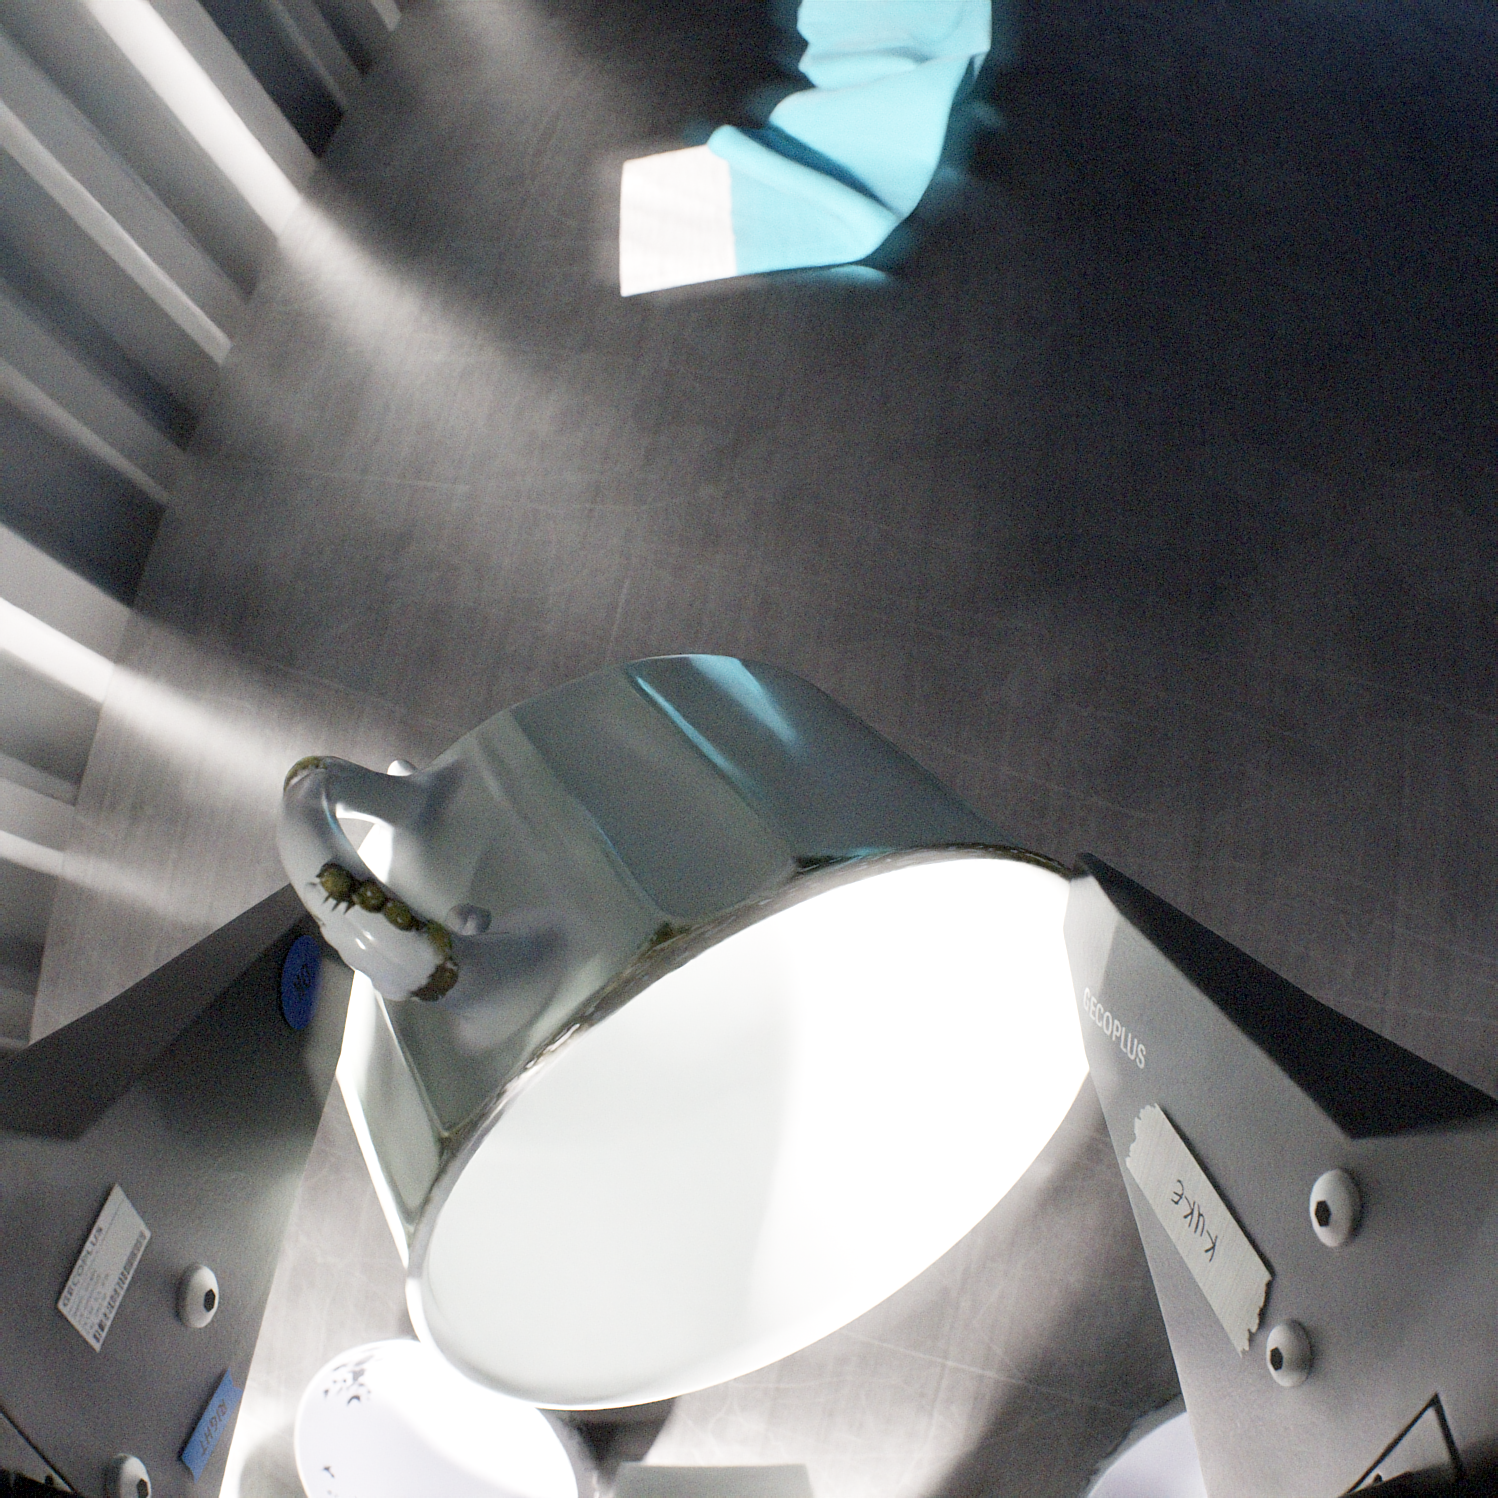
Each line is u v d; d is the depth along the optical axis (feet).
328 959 0.380
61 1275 0.220
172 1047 0.279
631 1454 1.084
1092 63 1.442
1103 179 1.376
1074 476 1.271
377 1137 0.402
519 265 1.541
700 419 1.398
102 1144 0.244
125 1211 0.250
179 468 1.696
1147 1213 0.338
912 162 1.434
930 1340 1.057
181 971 0.317
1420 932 1.048
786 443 1.362
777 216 1.456
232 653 1.467
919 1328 1.064
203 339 1.706
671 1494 0.165
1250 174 1.332
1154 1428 0.834
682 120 1.561
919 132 1.414
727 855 0.377
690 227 1.482
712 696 0.453
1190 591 1.205
